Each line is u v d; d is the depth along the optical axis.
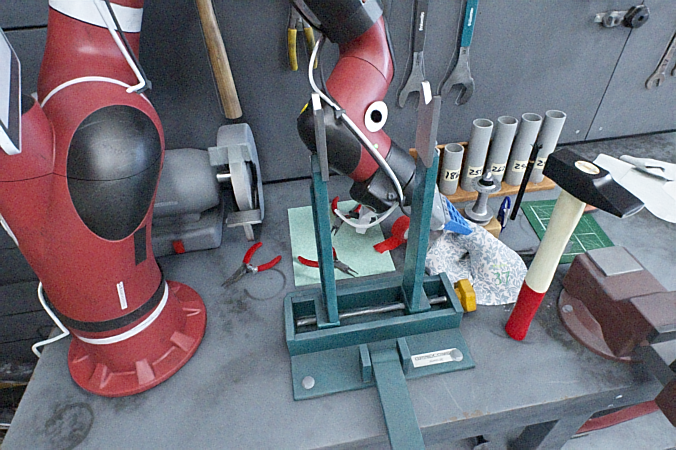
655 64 0.893
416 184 0.481
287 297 0.629
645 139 1.037
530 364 0.590
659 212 0.823
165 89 0.749
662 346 0.535
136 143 0.435
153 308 0.565
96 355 0.566
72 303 0.485
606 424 0.936
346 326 0.590
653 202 0.847
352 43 0.554
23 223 0.421
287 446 0.519
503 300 0.672
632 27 0.805
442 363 0.586
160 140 0.480
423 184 0.454
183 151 0.720
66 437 0.537
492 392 0.561
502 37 0.793
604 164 0.951
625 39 0.841
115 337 0.541
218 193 0.752
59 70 0.493
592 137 1.003
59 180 0.414
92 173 0.413
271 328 0.652
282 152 0.881
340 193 0.913
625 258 0.614
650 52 0.871
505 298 0.673
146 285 0.534
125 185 0.428
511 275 0.678
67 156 0.412
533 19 0.779
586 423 0.941
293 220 0.845
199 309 0.666
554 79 0.875
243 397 0.569
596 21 0.803
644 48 0.862
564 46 0.828
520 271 0.679
